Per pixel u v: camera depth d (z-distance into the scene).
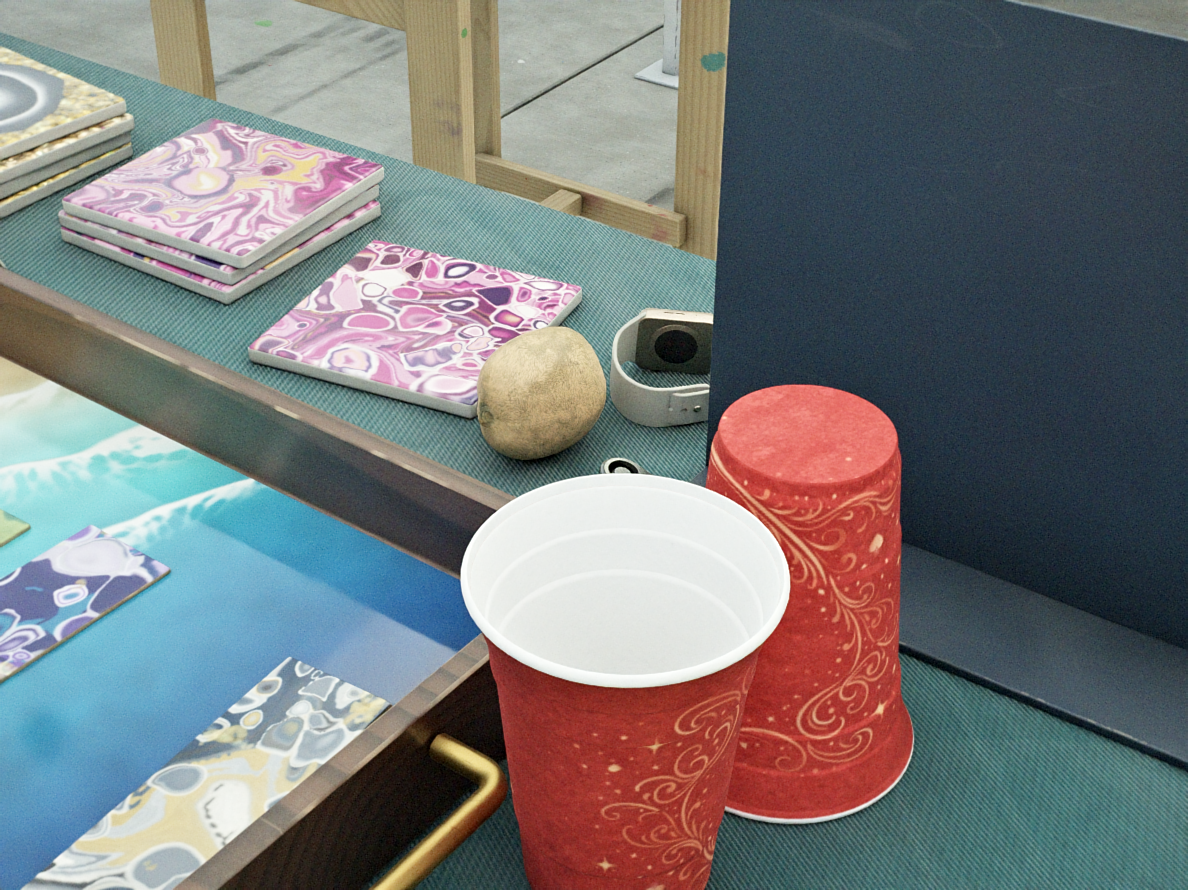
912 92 0.532
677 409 0.674
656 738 0.420
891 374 0.586
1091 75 0.498
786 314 0.599
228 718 0.530
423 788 0.498
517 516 0.456
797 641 0.485
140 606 0.576
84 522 0.612
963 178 0.536
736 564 0.456
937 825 0.512
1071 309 0.536
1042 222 0.528
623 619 0.482
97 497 0.625
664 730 0.419
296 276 0.776
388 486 0.591
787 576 0.431
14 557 0.596
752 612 0.449
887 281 0.569
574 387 0.640
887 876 0.496
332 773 0.465
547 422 0.638
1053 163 0.517
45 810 0.501
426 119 1.585
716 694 0.420
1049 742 0.541
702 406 0.676
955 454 0.586
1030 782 0.527
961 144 0.531
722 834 0.509
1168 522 0.552
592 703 0.411
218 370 0.627
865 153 0.551
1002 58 0.511
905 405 0.588
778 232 0.584
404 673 0.550
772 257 0.591
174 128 0.901
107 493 0.627
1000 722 0.548
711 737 0.432
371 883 0.493
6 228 0.810
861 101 0.544
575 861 0.454
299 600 0.579
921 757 0.535
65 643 0.560
